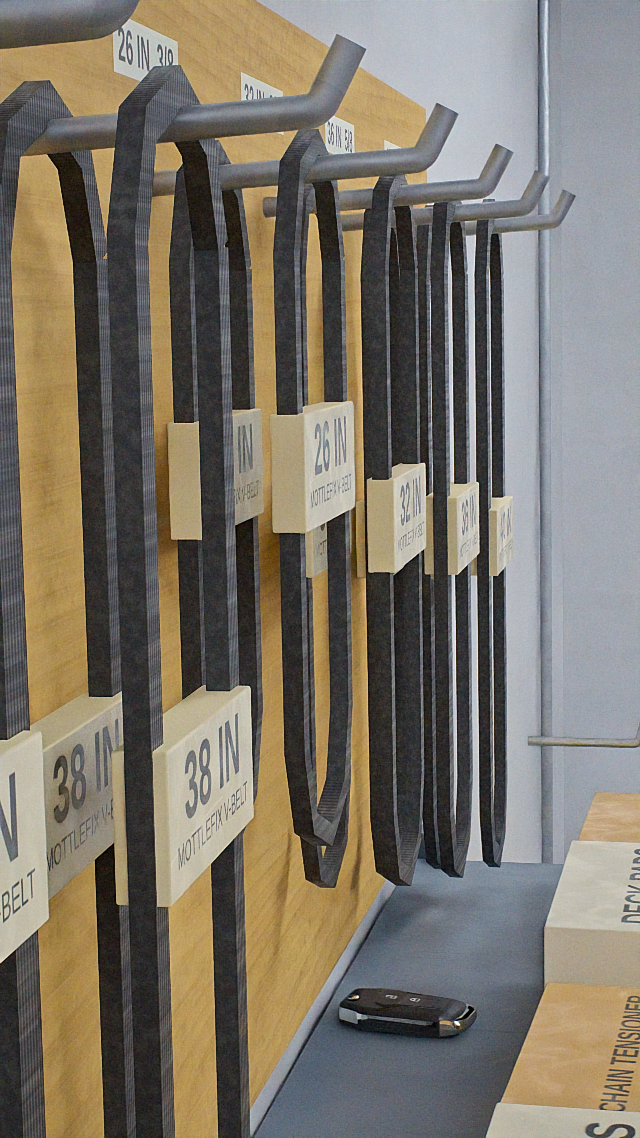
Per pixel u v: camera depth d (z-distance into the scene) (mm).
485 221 1319
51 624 675
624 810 1409
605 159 2942
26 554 651
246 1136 666
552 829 2658
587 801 3074
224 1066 657
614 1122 824
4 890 428
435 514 1134
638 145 2929
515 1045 1153
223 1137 660
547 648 2623
